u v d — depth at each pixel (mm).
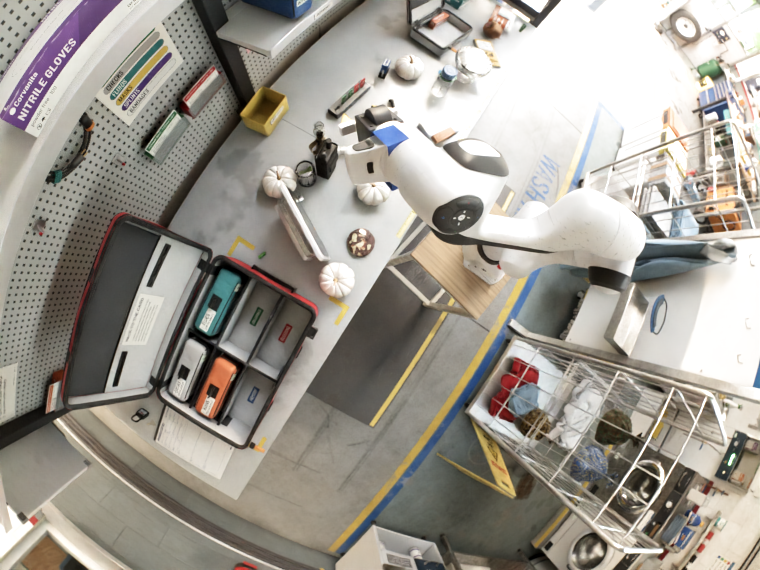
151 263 608
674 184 1179
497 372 1832
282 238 939
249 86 805
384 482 1939
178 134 665
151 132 599
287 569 1524
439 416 1967
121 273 527
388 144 393
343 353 1871
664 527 1116
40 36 111
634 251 417
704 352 708
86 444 1331
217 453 919
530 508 2126
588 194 413
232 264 776
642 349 1048
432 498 1992
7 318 359
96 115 395
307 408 1859
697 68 2356
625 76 2173
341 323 970
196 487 1772
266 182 865
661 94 2285
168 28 400
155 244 589
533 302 2029
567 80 2047
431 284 1924
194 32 476
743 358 505
